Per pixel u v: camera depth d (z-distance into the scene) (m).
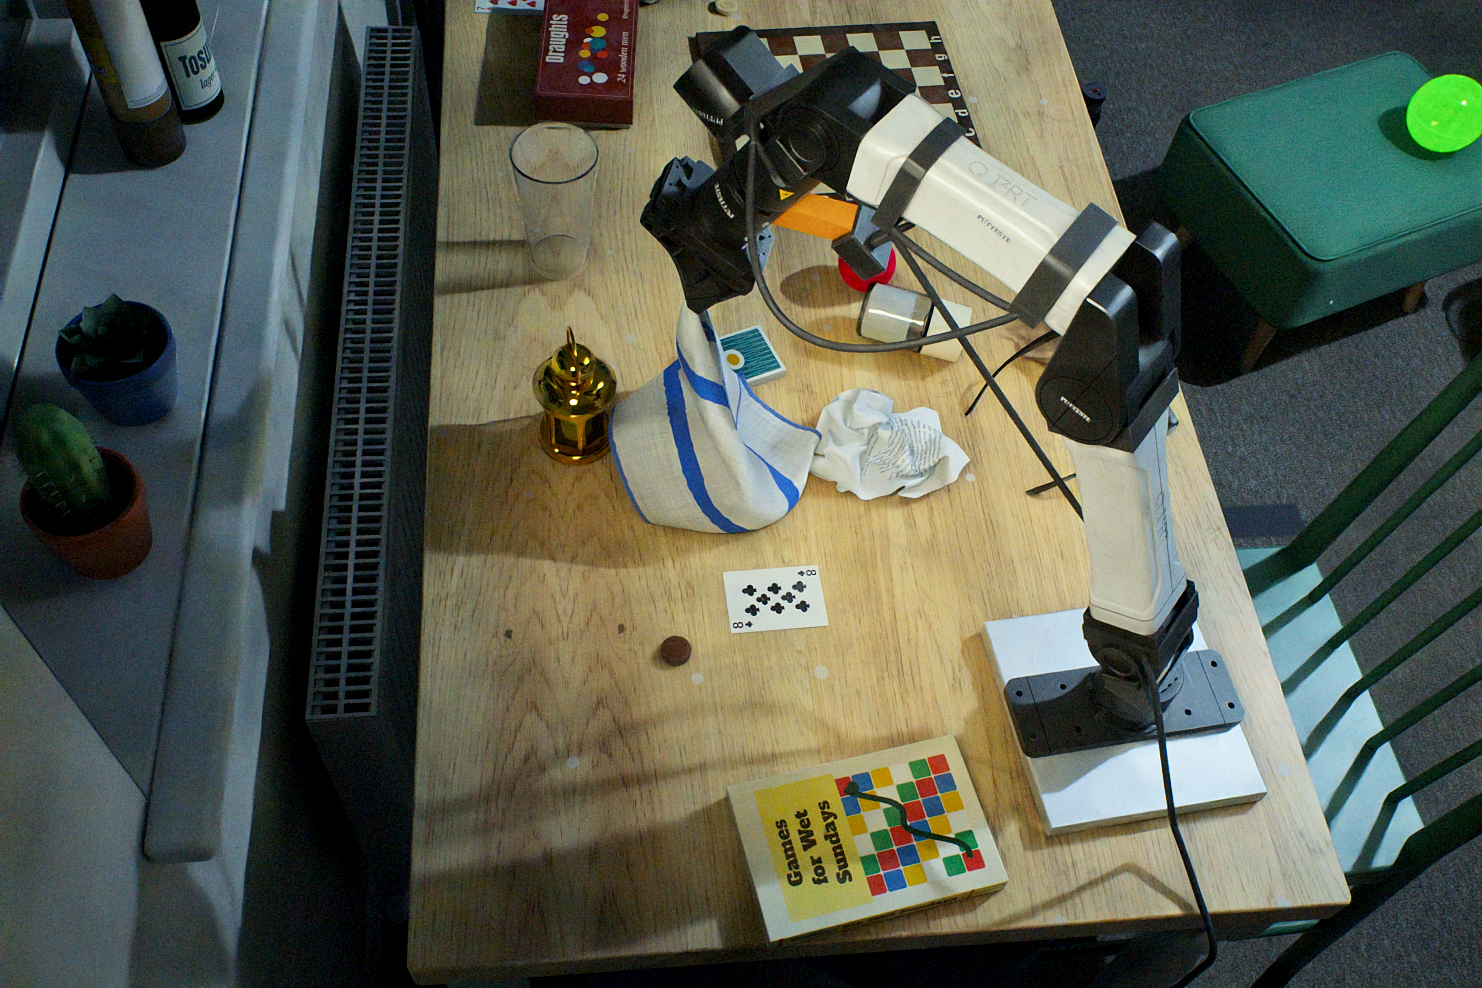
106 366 1.057
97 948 0.831
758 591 1.262
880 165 0.913
